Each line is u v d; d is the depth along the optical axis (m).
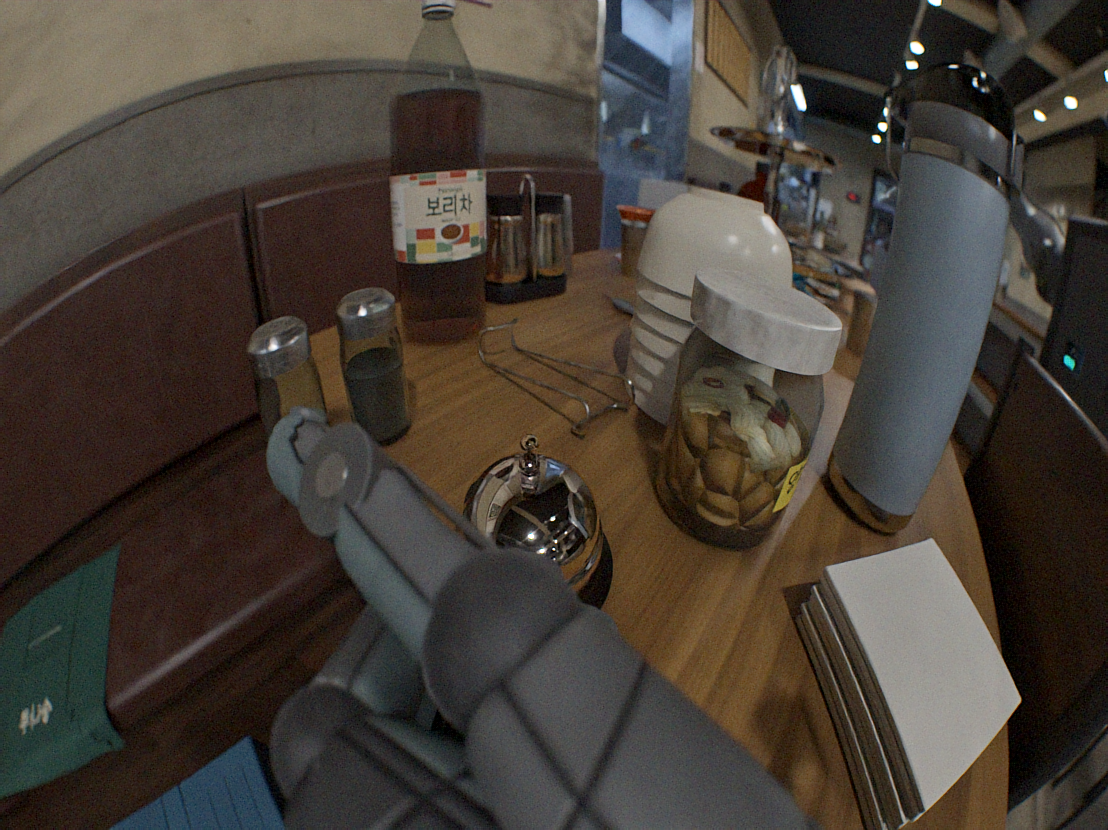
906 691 0.084
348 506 0.062
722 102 2.043
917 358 0.144
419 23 0.654
